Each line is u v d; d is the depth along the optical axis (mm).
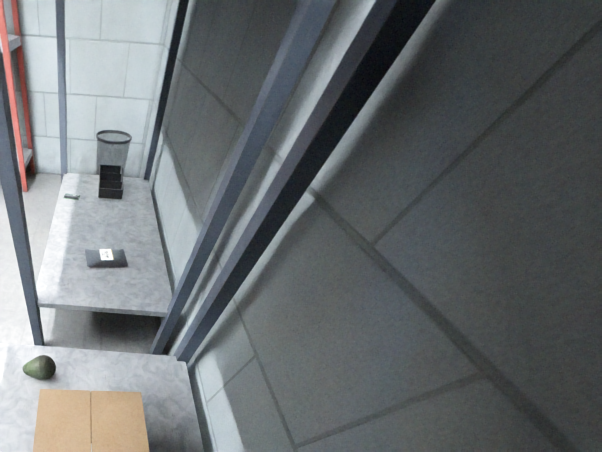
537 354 178
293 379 382
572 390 164
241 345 515
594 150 162
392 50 243
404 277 256
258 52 524
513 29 198
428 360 234
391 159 274
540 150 182
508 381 189
